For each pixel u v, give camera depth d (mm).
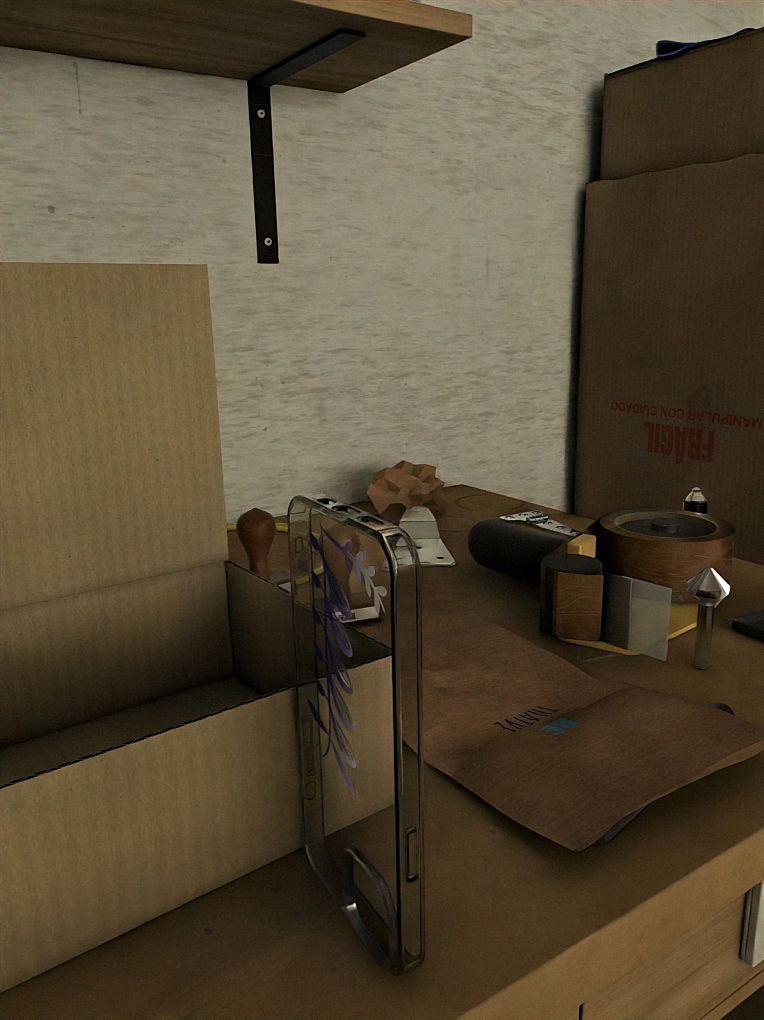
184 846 317
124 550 460
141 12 617
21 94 706
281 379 899
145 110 765
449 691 474
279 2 603
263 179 837
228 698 489
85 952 302
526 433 1122
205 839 322
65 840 286
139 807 301
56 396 422
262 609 472
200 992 284
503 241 1032
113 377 438
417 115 927
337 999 280
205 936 309
